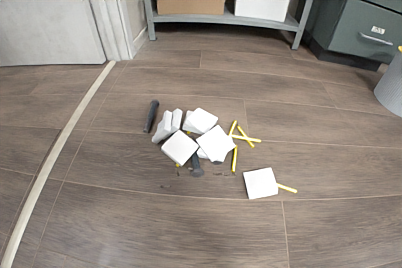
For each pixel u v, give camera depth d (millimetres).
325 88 773
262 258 373
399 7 573
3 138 572
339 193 464
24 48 823
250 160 537
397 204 427
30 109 674
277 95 723
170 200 462
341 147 566
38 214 413
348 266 342
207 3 896
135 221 425
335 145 571
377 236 378
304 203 452
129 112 654
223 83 762
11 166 499
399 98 637
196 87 742
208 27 1166
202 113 600
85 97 707
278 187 483
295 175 505
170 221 428
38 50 828
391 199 439
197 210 447
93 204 445
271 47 1002
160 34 1089
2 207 410
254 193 451
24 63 911
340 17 685
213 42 1012
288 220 426
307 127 620
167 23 1220
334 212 431
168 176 504
